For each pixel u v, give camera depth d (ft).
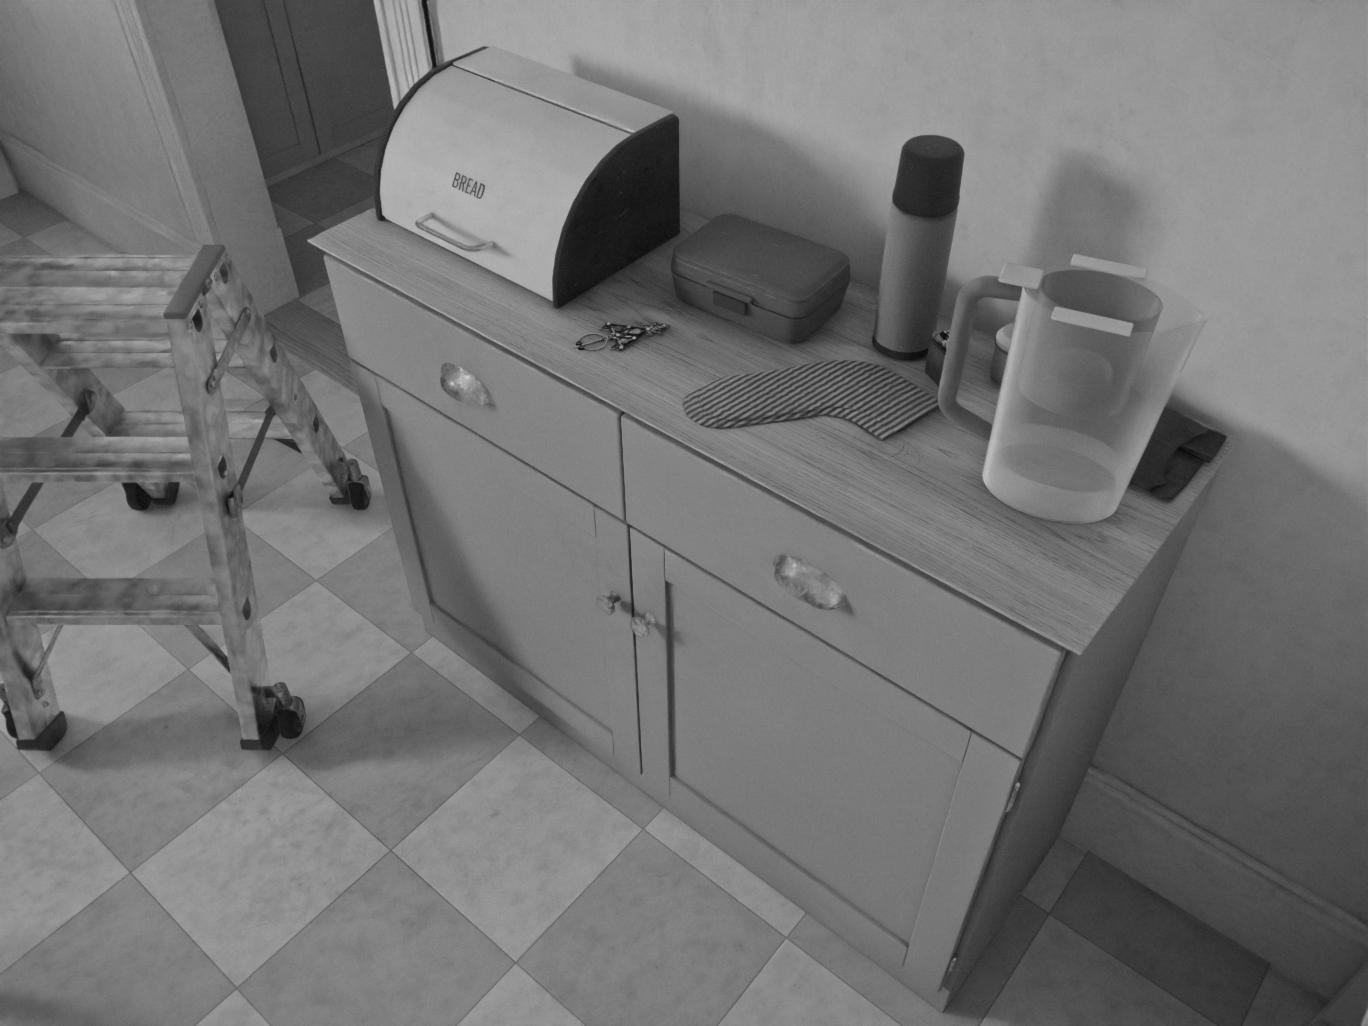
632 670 5.547
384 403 5.729
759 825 5.615
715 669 5.061
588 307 4.854
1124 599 3.891
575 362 4.567
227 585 6.062
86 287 5.763
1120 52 3.819
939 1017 5.522
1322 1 3.360
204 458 5.780
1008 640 3.680
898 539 3.830
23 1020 5.529
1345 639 4.481
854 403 4.344
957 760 4.252
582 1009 5.557
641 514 4.718
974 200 4.494
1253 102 3.634
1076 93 3.993
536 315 4.812
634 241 5.046
